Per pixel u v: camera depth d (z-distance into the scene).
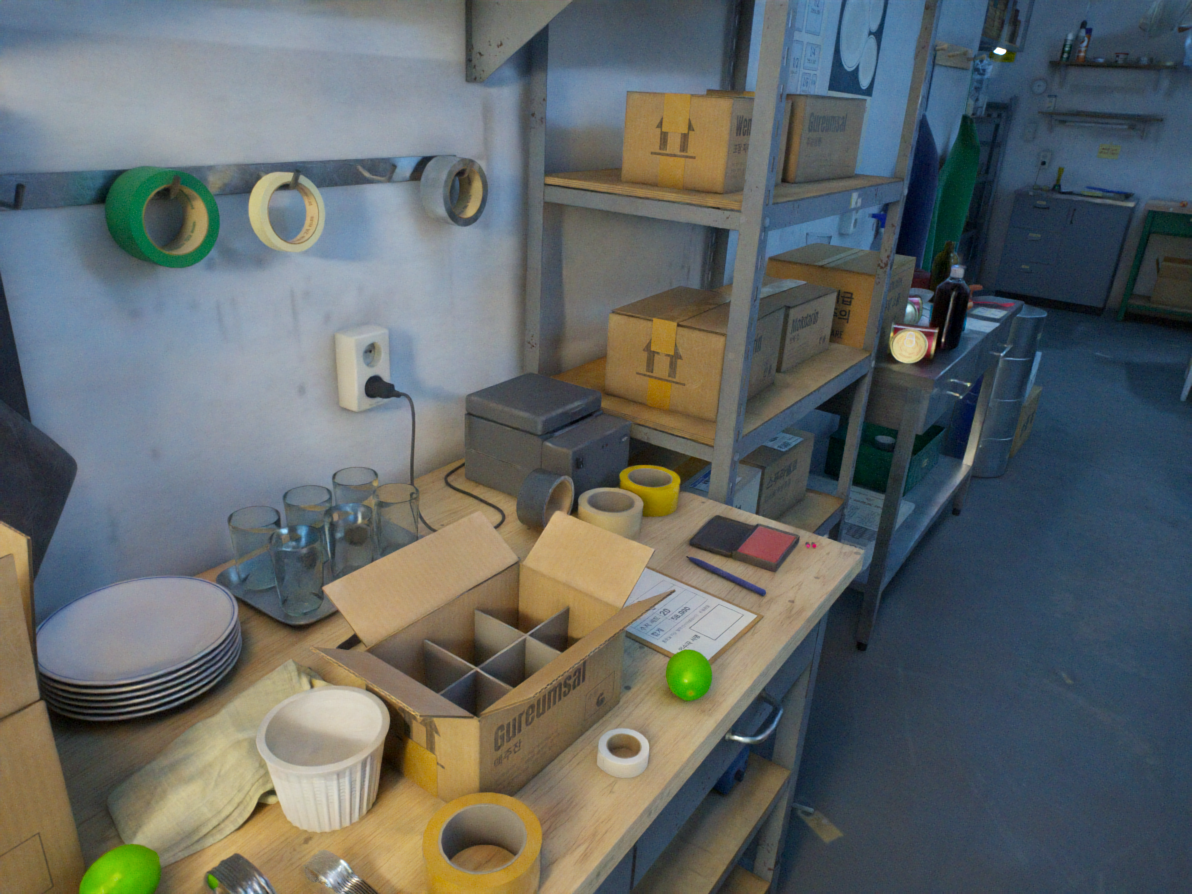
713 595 1.222
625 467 1.534
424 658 0.937
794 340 1.893
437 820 0.770
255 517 1.277
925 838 1.892
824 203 1.545
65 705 0.901
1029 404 3.929
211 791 0.832
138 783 0.826
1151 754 2.182
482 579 0.985
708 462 1.914
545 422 1.400
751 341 1.432
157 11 0.977
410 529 1.354
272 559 1.234
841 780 2.039
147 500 1.127
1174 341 6.204
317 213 1.151
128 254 1.023
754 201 1.333
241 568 1.198
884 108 3.082
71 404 1.014
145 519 1.132
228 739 0.875
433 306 1.468
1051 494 3.619
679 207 1.410
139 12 0.962
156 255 0.983
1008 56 6.965
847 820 1.927
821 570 1.310
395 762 0.884
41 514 0.921
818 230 2.865
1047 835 1.920
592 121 1.696
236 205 1.120
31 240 0.933
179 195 1.028
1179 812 2.006
